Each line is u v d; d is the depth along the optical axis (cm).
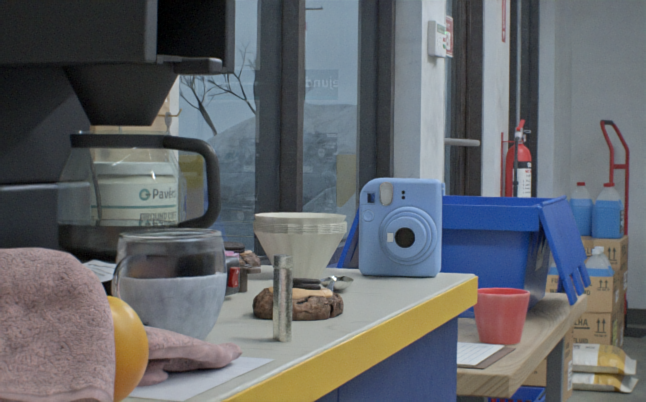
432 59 399.9
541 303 293.5
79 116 133.4
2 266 72.8
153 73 119.7
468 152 508.1
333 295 117.7
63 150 130.5
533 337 239.4
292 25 300.7
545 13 690.4
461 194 504.0
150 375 81.8
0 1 116.8
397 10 387.4
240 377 85.6
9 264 72.9
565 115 742.6
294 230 147.4
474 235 263.4
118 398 73.3
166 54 130.8
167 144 121.7
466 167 508.6
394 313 121.0
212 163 120.2
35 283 71.7
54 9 114.8
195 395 79.0
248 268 134.9
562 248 266.7
